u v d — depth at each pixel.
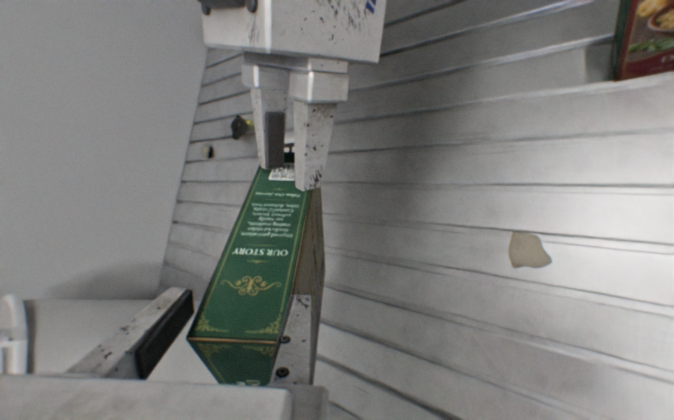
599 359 0.289
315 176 0.157
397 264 0.423
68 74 0.616
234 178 0.663
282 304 0.126
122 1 0.680
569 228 0.310
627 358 0.270
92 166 0.654
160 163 0.760
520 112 0.355
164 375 0.476
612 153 0.301
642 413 0.259
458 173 0.384
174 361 0.495
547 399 0.305
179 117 0.789
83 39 0.631
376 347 0.406
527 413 0.303
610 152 0.302
